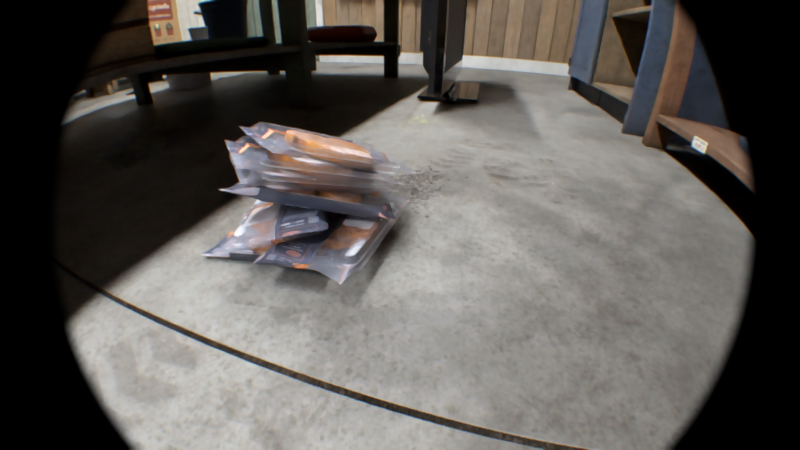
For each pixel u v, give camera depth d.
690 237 0.422
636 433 0.195
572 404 0.221
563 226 0.444
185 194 0.514
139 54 0.572
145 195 0.511
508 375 0.244
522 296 0.322
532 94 1.545
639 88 0.861
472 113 1.088
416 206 0.489
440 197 0.517
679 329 0.277
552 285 0.337
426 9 0.954
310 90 1.088
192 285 0.325
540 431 0.204
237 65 1.139
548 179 0.592
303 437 0.200
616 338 0.273
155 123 0.984
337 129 0.873
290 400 0.223
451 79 1.303
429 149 0.733
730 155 0.490
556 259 0.377
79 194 0.516
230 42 0.791
